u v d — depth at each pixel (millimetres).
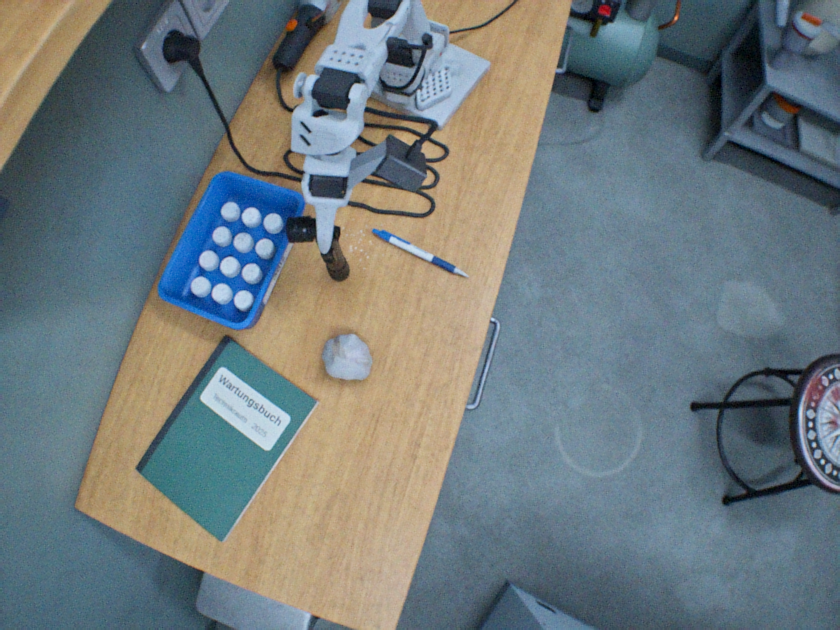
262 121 729
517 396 1482
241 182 653
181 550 574
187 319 650
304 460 606
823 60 1291
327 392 627
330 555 577
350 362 592
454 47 744
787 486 1124
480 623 1296
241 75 711
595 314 1545
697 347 1518
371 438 613
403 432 615
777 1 1097
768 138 1523
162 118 569
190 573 1054
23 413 464
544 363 1506
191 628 1127
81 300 524
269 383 618
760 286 1572
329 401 624
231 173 650
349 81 427
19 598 486
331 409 622
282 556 576
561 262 1588
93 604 663
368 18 783
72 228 477
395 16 462
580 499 1404
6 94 158
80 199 476
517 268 1582
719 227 1626
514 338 1526
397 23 463
